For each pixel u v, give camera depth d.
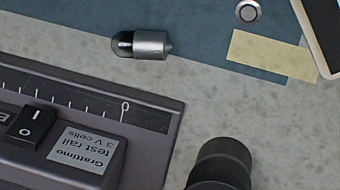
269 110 0.366
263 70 0.357
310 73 0.351
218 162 0.350
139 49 0.353
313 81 0.352
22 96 0.386
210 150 0.368
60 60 0.387
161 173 0.384
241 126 0.374
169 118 0.368
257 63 0.356
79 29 0.375
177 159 0.393
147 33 0.354
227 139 0.376
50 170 0.337
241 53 0.356
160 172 0.383
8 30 0.387
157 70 0.374
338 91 0.351
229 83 0.366
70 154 0.353
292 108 0.362
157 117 0.369
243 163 0.360
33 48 0.388
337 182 0.373
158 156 0.380
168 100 0.374
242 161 0.362
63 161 0.346
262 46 0.352
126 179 0.391
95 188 0.332
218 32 0.355
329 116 0.358
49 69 0.382
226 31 0.354
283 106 0.363
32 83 0.381
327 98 0.355
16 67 0.380
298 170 0.376
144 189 0.391
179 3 0.354
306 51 0.346
